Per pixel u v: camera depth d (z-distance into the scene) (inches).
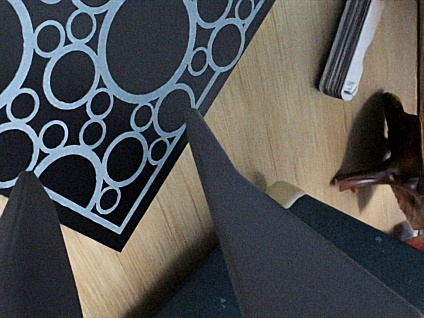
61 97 9.23
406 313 3.28
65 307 5.44
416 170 15.68
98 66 9.50
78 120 9.60
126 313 12.12
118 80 9.89
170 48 10.46
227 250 4.10
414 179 15.89
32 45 8.57
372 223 19.09
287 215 4.13
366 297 3.43
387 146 17.93
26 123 8.95
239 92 12.22
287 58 12.96
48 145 9.36
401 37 16.22
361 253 11.72
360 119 16.18
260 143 13.34
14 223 5.13
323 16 13.36
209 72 11.36
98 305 11.45
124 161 10.61
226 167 4.75
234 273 3.92
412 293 10.94
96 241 10.84
